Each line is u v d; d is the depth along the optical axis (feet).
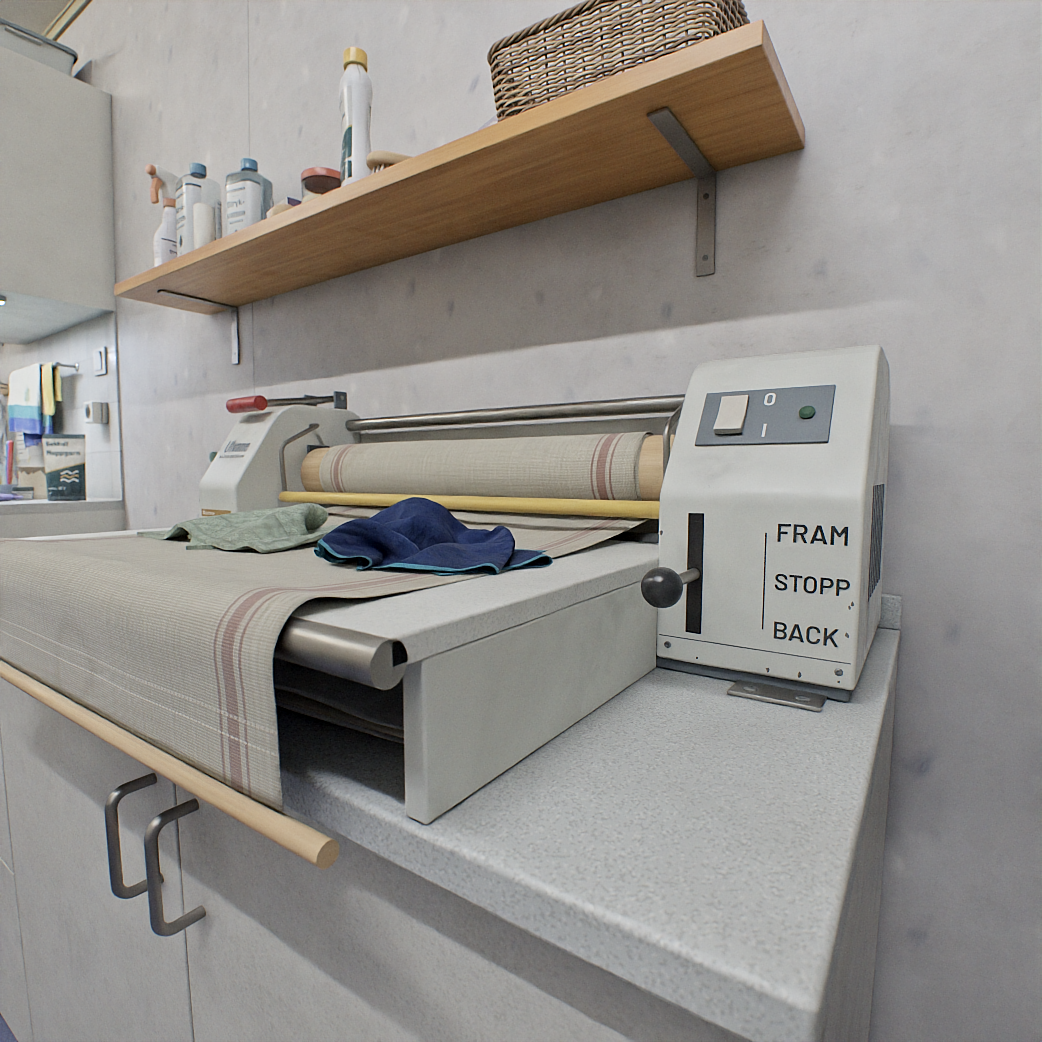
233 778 1.093
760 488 1.629
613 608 1.566
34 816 2.447
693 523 1.723
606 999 0.911
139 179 5.484
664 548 1.782
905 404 2.242
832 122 2.310
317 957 1.342
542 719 1.300
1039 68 1.944
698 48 1.892
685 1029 0.839
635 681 1.724
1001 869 2.152
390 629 0.972
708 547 1.707
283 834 0.981
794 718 1.455
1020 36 1.965
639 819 1.031
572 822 1.023
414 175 2.614
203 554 1.843
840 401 1.642
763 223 2.483
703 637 1.732
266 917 1.453
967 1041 2.237
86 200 5.619
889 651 1.997
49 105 5.322
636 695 1.615
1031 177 1.982
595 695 1.504
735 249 2.554
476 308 3.358
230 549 1.892
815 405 1.663
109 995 2.116
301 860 1.349
